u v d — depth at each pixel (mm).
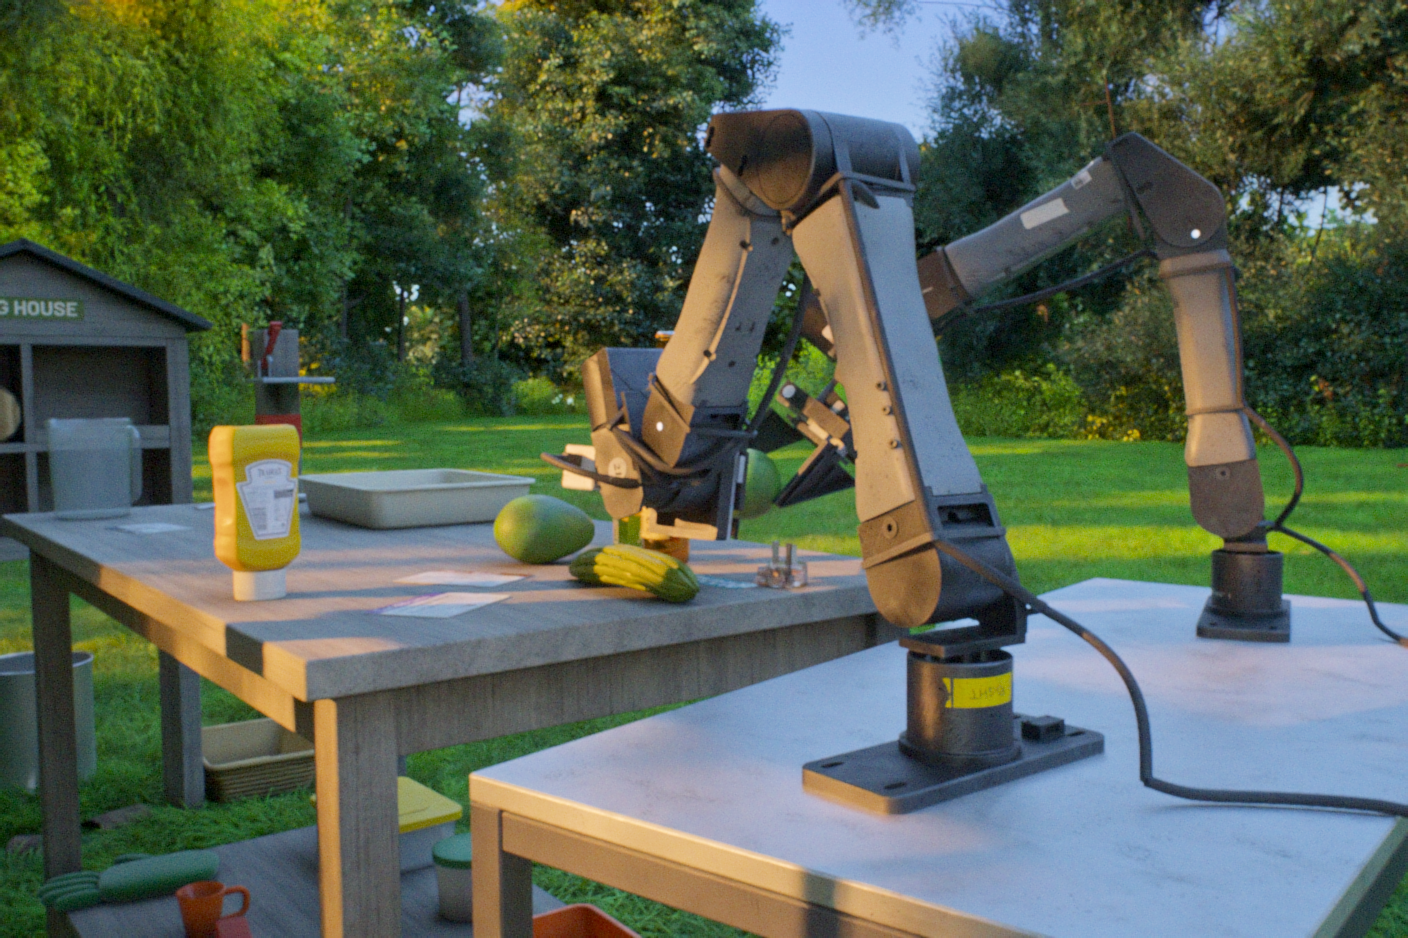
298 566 1254
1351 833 609
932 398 737
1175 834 610
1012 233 1190
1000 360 23949
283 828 2611
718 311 873
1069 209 1169
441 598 1039
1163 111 21544
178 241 24050
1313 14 18586
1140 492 10079
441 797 1957
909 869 569
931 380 741
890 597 726
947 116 24814
